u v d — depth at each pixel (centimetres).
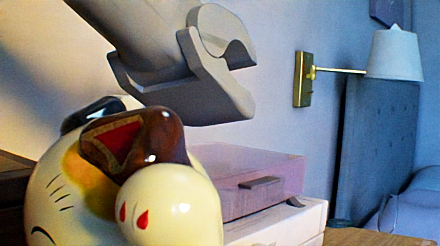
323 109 134.7
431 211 138.9
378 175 169.4
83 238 13.4
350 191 142.3
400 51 105.8
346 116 140.4
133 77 34.0
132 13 28.0
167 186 11.6
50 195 14.3
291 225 41.0
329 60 135.7
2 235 23.6
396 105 190.7
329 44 134.8
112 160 14.4
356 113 140.0
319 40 127.8
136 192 11.5
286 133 114.3
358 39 160.2
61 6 54.7
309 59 117.3
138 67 32.7
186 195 11.6
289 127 115.4
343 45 146.0
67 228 13.6
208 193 12.2
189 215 11.5
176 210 11.4
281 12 106.4
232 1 88.4
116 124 14.9
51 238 13.8
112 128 14.9
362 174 151.2
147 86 35.3
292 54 113.3
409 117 222.4
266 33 101.1
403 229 135.9
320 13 127.2
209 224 12.1
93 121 15.1
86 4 26.6
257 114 100.8
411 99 224.0
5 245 23.7
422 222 134.1
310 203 46.1
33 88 52.5
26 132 52.1
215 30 33.1
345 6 145.8
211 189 12.5
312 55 118.8
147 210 11.2
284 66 110.0
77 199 13.9
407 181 239.5
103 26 28.5
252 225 38.2
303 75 114.8
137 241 11.5
